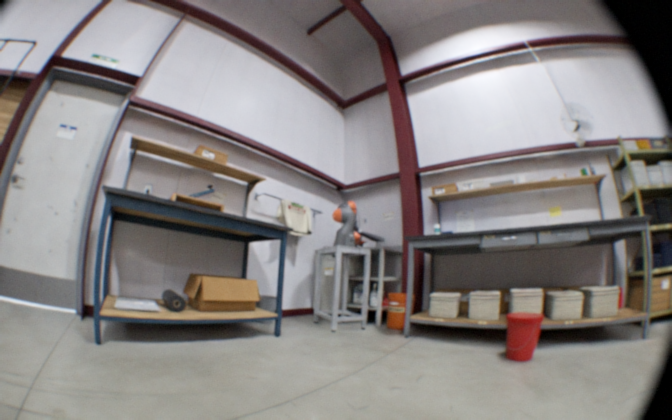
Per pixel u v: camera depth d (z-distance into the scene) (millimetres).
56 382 388
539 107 1459
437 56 2513
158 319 1136
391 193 3013
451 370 983
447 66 2351
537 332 826
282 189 2766
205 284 1487
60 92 979
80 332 892
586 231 767
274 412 683
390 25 2967
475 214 2142
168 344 1187
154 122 1695
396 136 2717
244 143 2346
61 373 454
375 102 3377
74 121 1158
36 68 658
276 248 2649
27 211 902
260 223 1665
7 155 661
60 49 747
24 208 877
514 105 1723
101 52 1154
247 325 2033
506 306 1482
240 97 2377
